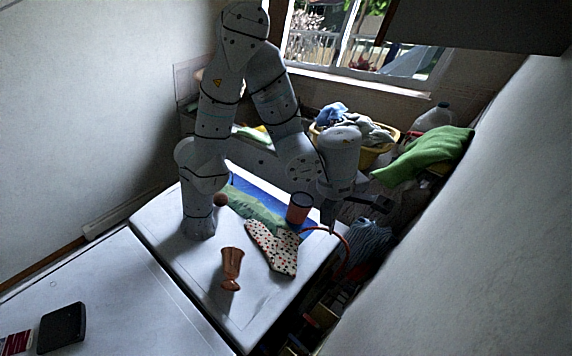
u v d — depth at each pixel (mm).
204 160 687
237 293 818
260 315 761
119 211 2247
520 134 360
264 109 659
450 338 176
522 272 155
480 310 167
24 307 845
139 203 2364
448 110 1194
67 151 1708
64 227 2006
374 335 343
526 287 143
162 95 2004
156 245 994
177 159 814
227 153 1946
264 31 482
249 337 718
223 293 822
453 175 670
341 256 907
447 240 335
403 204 824
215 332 741
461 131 816
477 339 150
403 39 617
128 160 2102
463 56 1160
